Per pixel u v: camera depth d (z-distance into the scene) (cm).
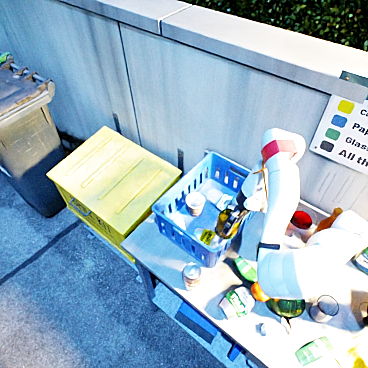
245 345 91.3
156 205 107.3
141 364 163.1
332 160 98.4
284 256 54.1
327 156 98.1
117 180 155.4
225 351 147.6
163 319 178.5
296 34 98.6
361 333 93.1
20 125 167.2
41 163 193.1
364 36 289.5
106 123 191.7
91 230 205.5
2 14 191.1
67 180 159.5
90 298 187.5
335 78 80.9
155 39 116.8
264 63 92.0
